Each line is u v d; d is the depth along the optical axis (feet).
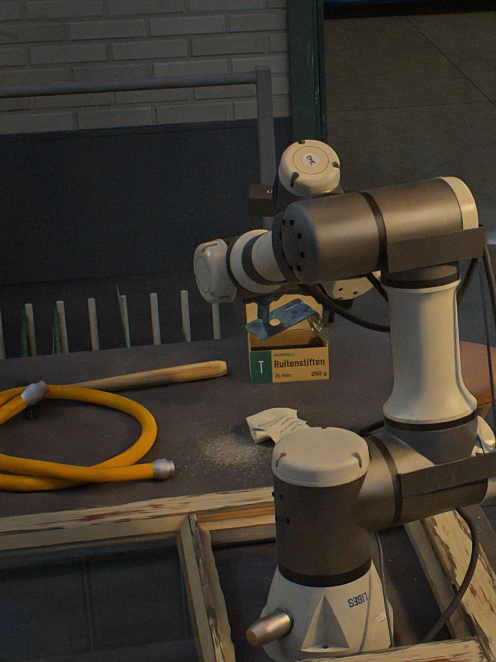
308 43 16.107
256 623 5.238
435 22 26.989
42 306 15.771
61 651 5.405
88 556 5.763
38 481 6.362
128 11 15.628
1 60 15.498
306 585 5.267
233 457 6.661
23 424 6.922
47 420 6.958
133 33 15.711
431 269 5.180
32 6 15.390
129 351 7.617
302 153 5.890
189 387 7.265
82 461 6.622
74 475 6.338
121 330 11.103
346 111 22.080
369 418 6.994
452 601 5.363
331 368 7.458
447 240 5.168
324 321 6.674
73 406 7.082
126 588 5.758
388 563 5.921
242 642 5.459
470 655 5.139
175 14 15.753
